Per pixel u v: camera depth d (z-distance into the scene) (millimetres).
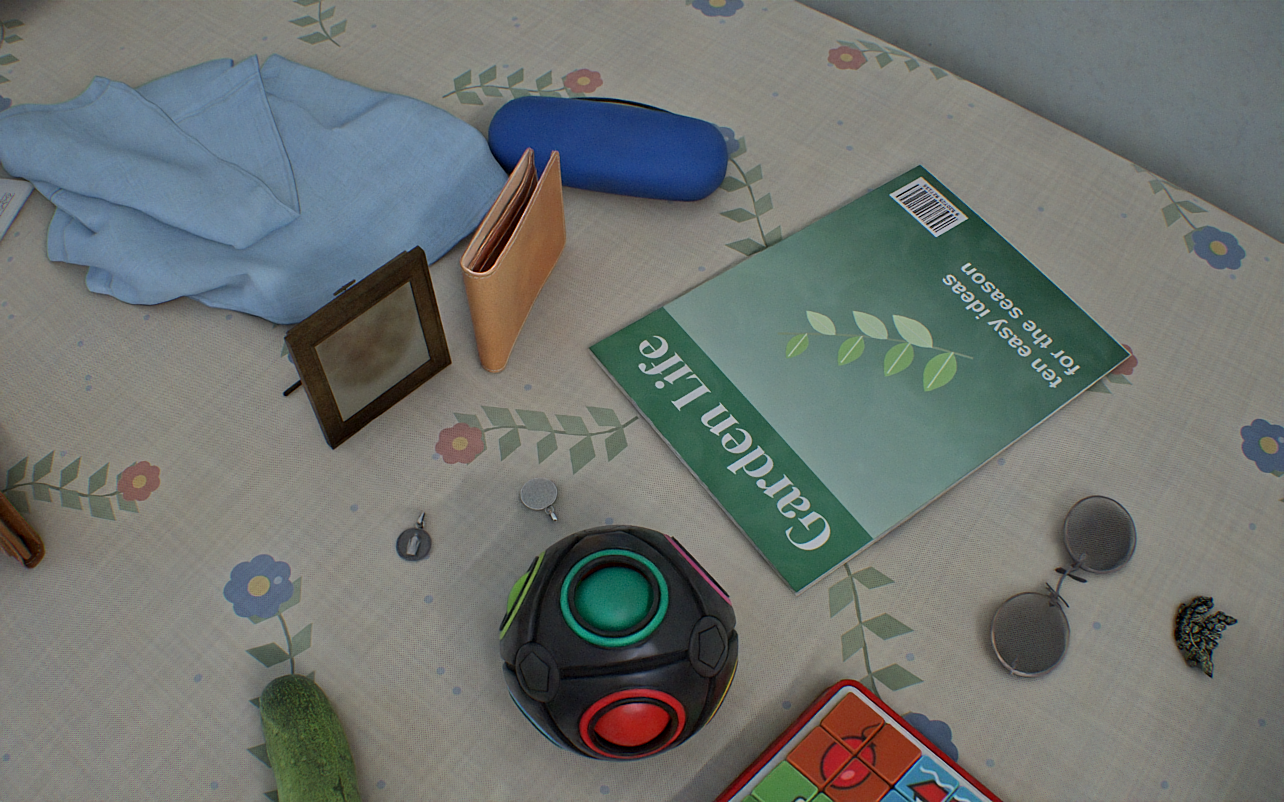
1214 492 671
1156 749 586
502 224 702
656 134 789
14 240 819
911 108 859
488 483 693
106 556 670
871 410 705
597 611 531
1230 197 885
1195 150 879
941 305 747
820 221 789
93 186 801
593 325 754
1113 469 683
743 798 566
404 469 699
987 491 676
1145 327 742
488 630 642
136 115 864
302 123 824
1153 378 719
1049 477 682
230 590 656
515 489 689
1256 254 776
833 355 728
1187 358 727
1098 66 889
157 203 793
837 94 869
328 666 631
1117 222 793
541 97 816
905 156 831
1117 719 598
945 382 715
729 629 556
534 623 543
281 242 800
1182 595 635
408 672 628
